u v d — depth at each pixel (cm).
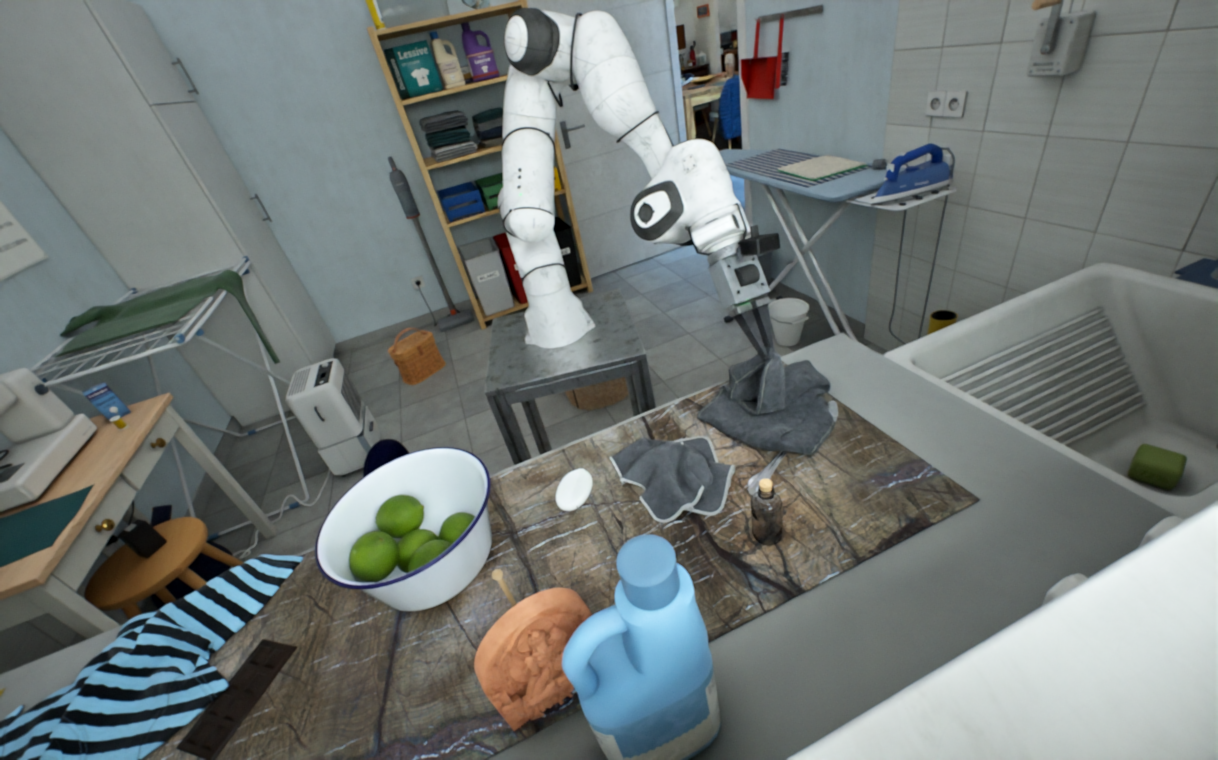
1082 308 109.4
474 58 282.6
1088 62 134.9
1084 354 108.0
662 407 95.0
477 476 74.9
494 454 233.8
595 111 86.4
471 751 53.2
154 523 182.0
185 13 254.0
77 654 73.9
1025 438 73.0
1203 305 97.1
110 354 220.6
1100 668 22.3
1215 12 111.8
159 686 64.3
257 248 276.0
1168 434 106.5
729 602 61.1
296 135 292.9
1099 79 134.0
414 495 79.9
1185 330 100.7
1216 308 95.6
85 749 60.5
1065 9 135.4
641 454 82.1
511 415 121.1
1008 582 57.0
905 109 188.3
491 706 56.5
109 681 64.8
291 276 313.6
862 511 68.0
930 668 51.6
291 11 267.6
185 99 256.1
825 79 218.3
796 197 262.7
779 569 63.4
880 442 77.3
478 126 296.2
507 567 71.6
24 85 204.7
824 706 50.6
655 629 37.2
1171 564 25.3
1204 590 24.0
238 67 270.4
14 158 209.1
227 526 228.2
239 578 75.3
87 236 233.6
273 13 265.5
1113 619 23.8
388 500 74.5
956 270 192.4
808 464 76.5
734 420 85.4
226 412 292.6
